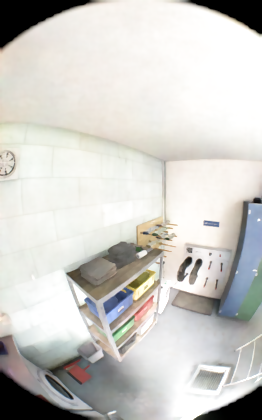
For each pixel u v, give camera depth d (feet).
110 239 4.208
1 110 0.865
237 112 1.609
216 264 5.849
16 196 1.866
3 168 1.485
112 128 2.927
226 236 5.668
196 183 6.287
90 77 1.080
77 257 3.205
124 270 3.257
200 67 0.839
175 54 0.706
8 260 1.671
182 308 5.845
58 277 2.697
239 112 1.583
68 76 0.935
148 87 1.427
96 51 0.626
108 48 0.612
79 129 2.722
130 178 4.793
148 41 0.537
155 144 4.290
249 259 3.879
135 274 3.095
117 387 1.430
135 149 4.871
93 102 1.722
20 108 1.143
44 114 1.659
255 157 3.978
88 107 1.852
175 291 7.387
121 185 4.440
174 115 2.270
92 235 3.610
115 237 4.395
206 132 2.892
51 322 2.260
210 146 3.950
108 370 2.254
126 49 0.661
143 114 2.299
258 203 3.769
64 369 1.697
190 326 4.509
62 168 2.697
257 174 4.384
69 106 1.675
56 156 2.514
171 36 0.424
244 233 4.134
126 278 2.913
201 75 0.988
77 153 2.964
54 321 2.348
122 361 2.805
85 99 1.586
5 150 1.419
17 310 1.544
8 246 1.710
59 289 2.680
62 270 2.811
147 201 5.868
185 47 0.557
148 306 4.407
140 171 5.263
